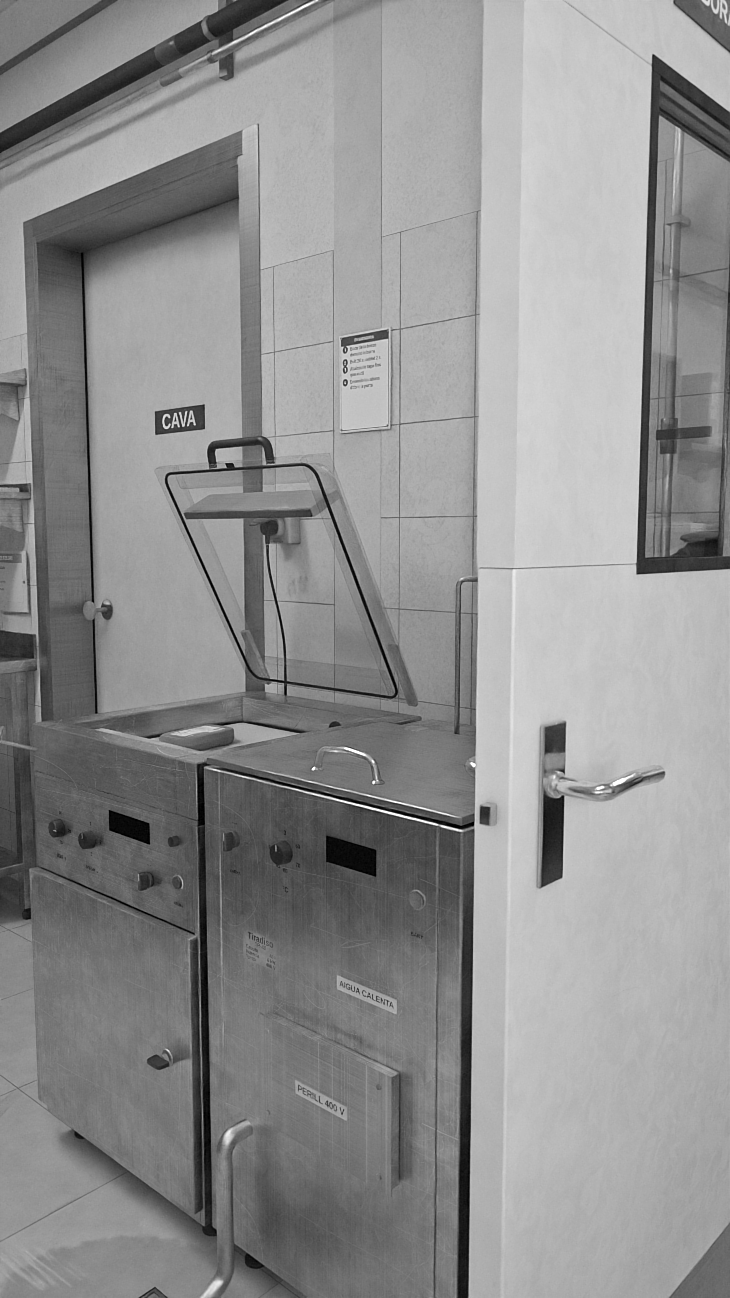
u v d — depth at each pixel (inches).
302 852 59.31
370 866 55.52
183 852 67.44
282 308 93.03
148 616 122.74
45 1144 82.79
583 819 40.11
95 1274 68.20
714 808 49.72
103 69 108.77
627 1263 46.32
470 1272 39.30
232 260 106.89
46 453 123.76
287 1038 60.17
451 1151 53.26
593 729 40.15
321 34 86.92
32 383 123.86
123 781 71.67
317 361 90.54
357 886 56.41
